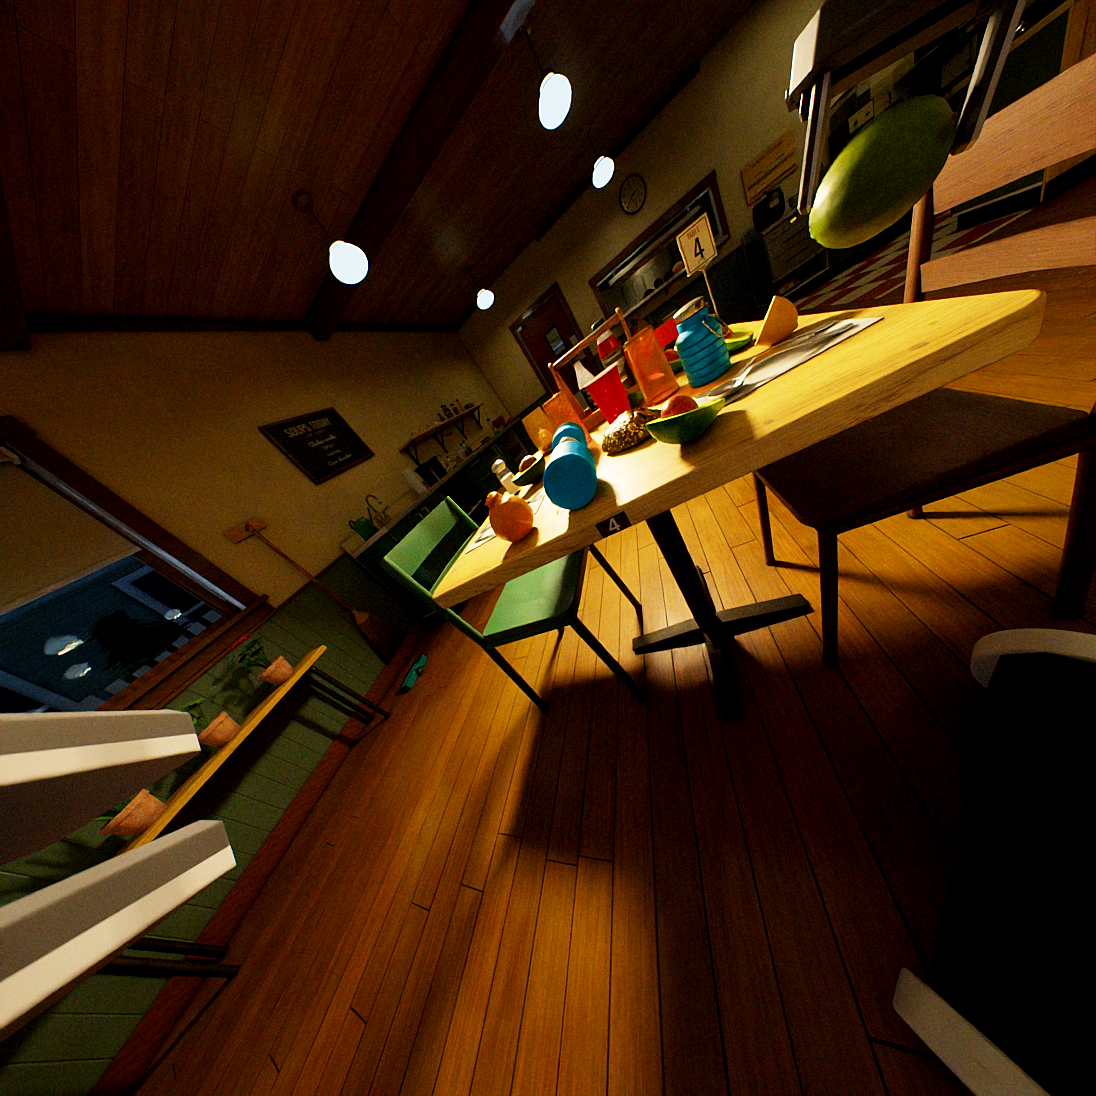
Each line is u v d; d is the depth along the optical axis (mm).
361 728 1835
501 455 3629
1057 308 1007
